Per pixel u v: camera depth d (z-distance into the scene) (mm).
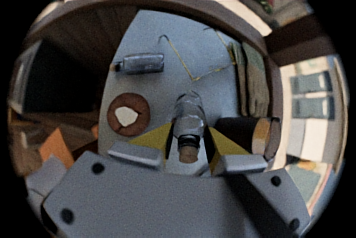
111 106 155
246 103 223
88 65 611
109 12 176
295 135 2048
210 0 191
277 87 282
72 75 492
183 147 75
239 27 221
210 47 213
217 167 53
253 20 1743
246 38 240
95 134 949
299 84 1860
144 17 166
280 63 270
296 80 1974
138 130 168
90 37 284
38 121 540
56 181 147
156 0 155
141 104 167
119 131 160
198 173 217
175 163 202
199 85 208
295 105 2132
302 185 1570
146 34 173
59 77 349
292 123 2257
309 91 1424
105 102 162
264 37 266
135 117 168
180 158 71
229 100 230
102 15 178
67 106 512
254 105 213
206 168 215
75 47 315
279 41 194
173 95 195
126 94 163
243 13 1611
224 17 204
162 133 74
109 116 154
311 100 1370
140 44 172
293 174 2457
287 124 2239
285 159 2489
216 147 63
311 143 1268
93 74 851
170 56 190
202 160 218
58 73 326
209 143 75
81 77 623
